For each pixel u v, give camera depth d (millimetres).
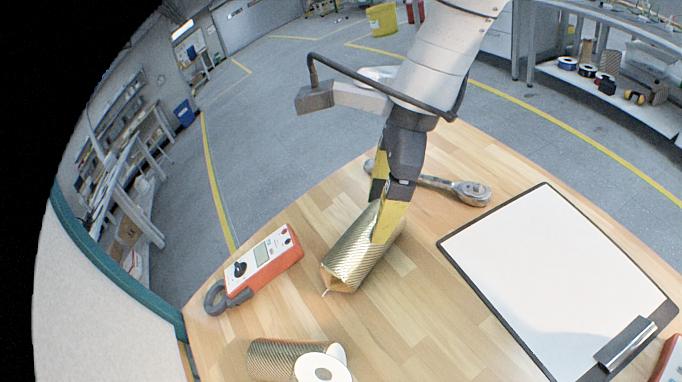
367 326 444
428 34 230
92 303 174
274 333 440
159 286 1499
